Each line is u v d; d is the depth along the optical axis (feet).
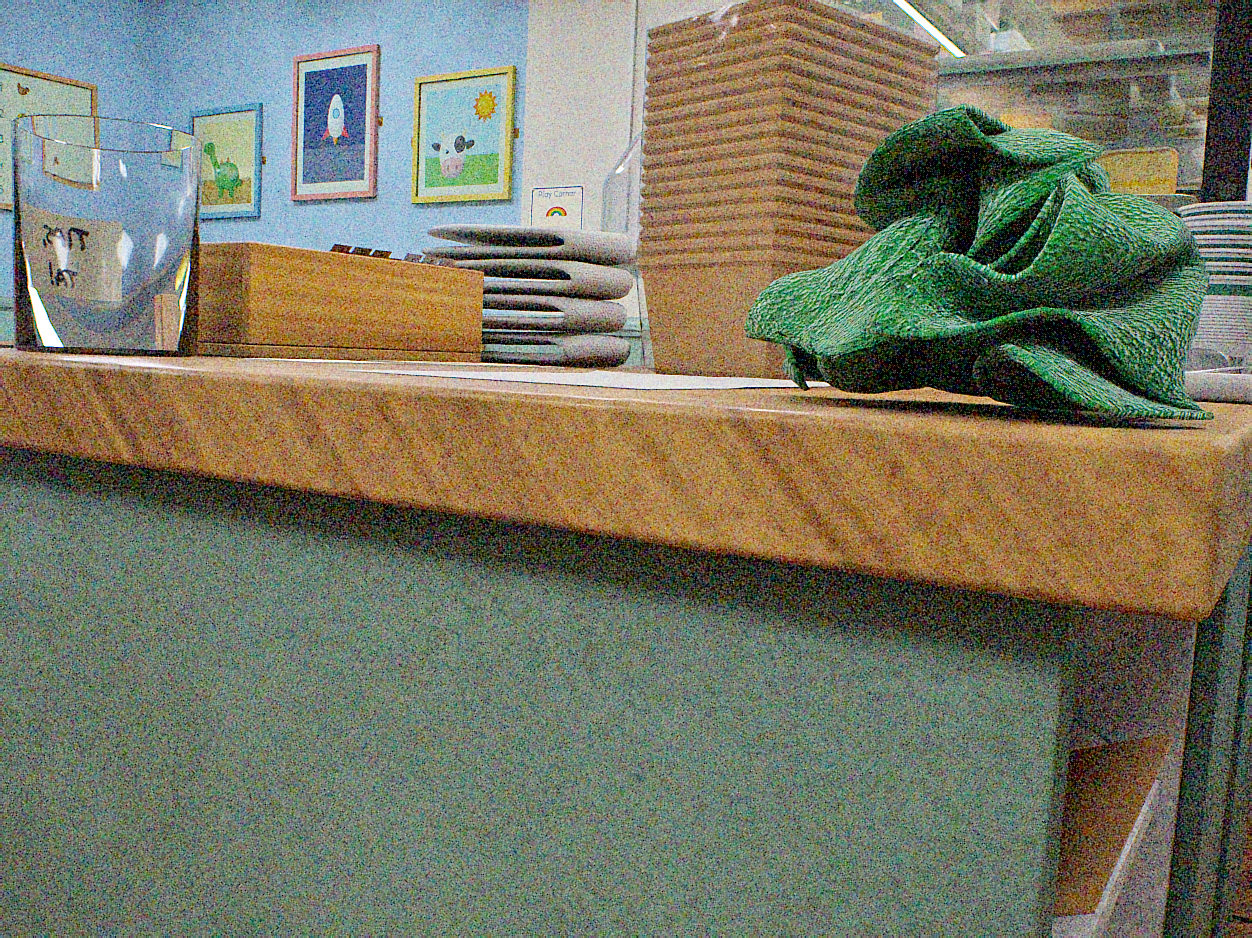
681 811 1.099
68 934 1.704
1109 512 0.811
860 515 0.912
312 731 1.376
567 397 1.066
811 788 1.023
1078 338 1.009
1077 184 0.945
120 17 14.360
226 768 1.470
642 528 1.025
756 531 0.963
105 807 1.626
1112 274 0.937
